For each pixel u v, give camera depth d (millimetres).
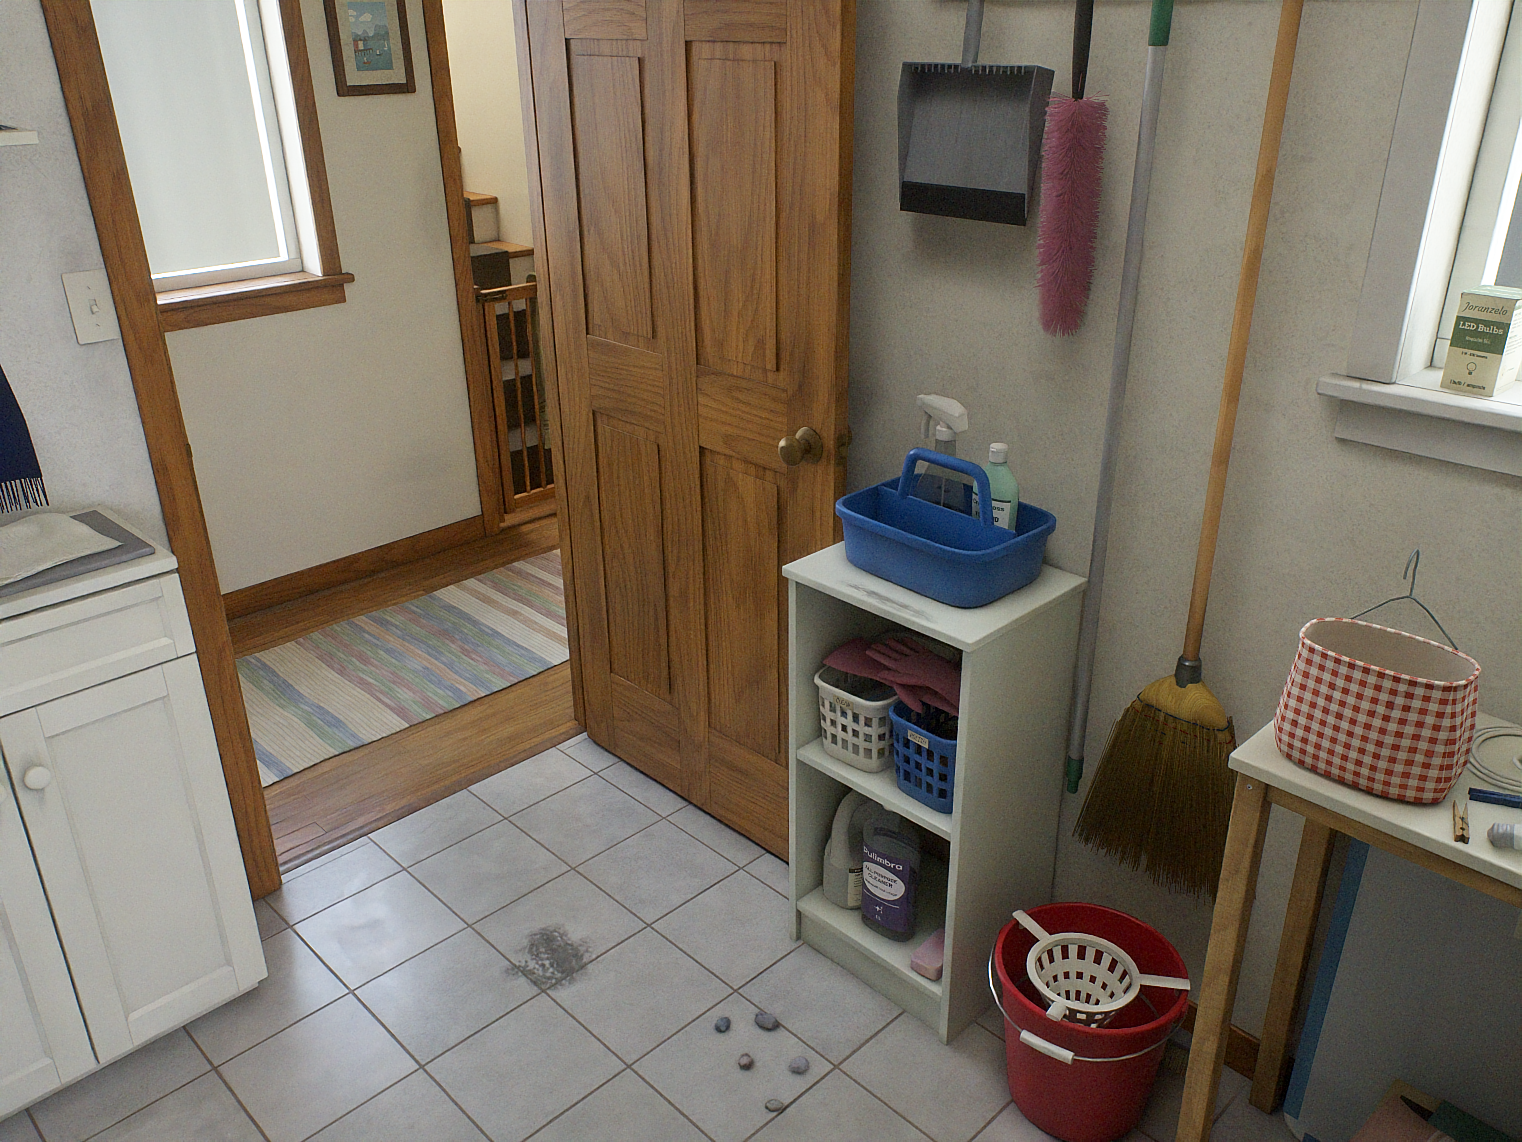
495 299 4019
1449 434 1561
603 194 2389
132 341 2061
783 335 2154
